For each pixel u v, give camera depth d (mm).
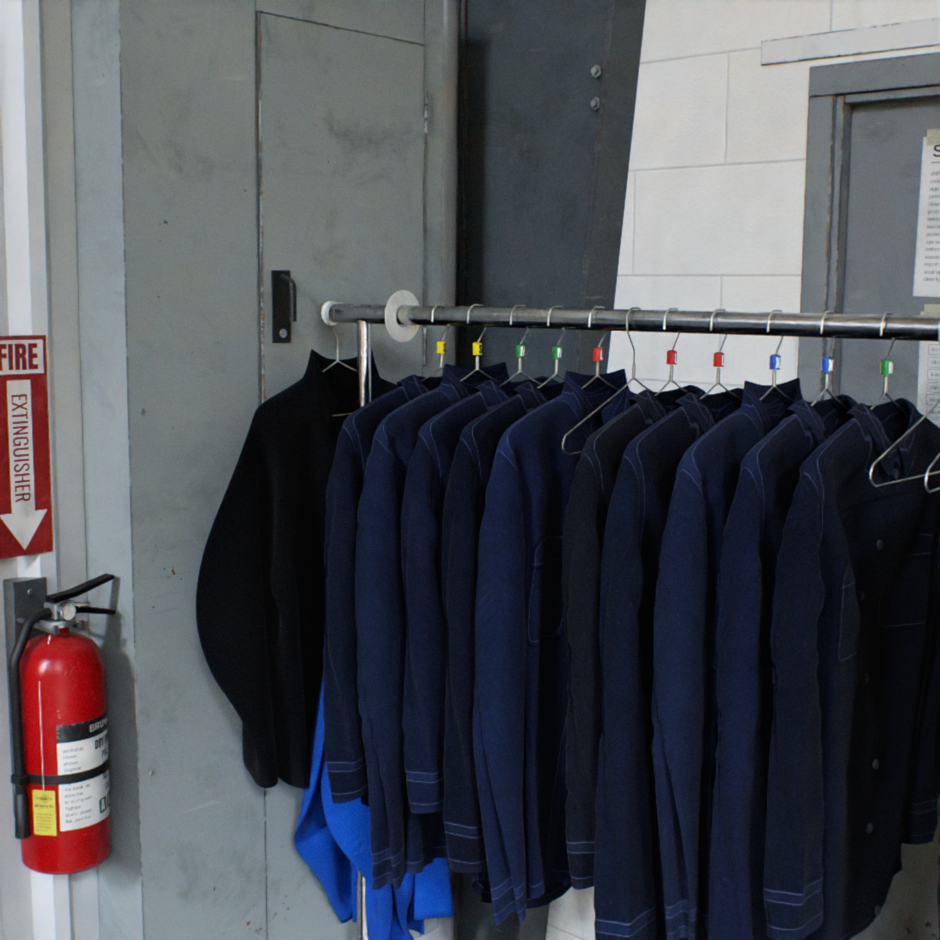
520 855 1849
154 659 2143
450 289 2787
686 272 2494
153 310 2076
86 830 2039
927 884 2308
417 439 1866
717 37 2400
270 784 2209
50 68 2064
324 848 2359
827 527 1520
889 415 1711
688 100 2454
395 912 2371
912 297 2228
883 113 2231
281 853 2390
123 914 2228
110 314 2079
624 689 1669
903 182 2219
